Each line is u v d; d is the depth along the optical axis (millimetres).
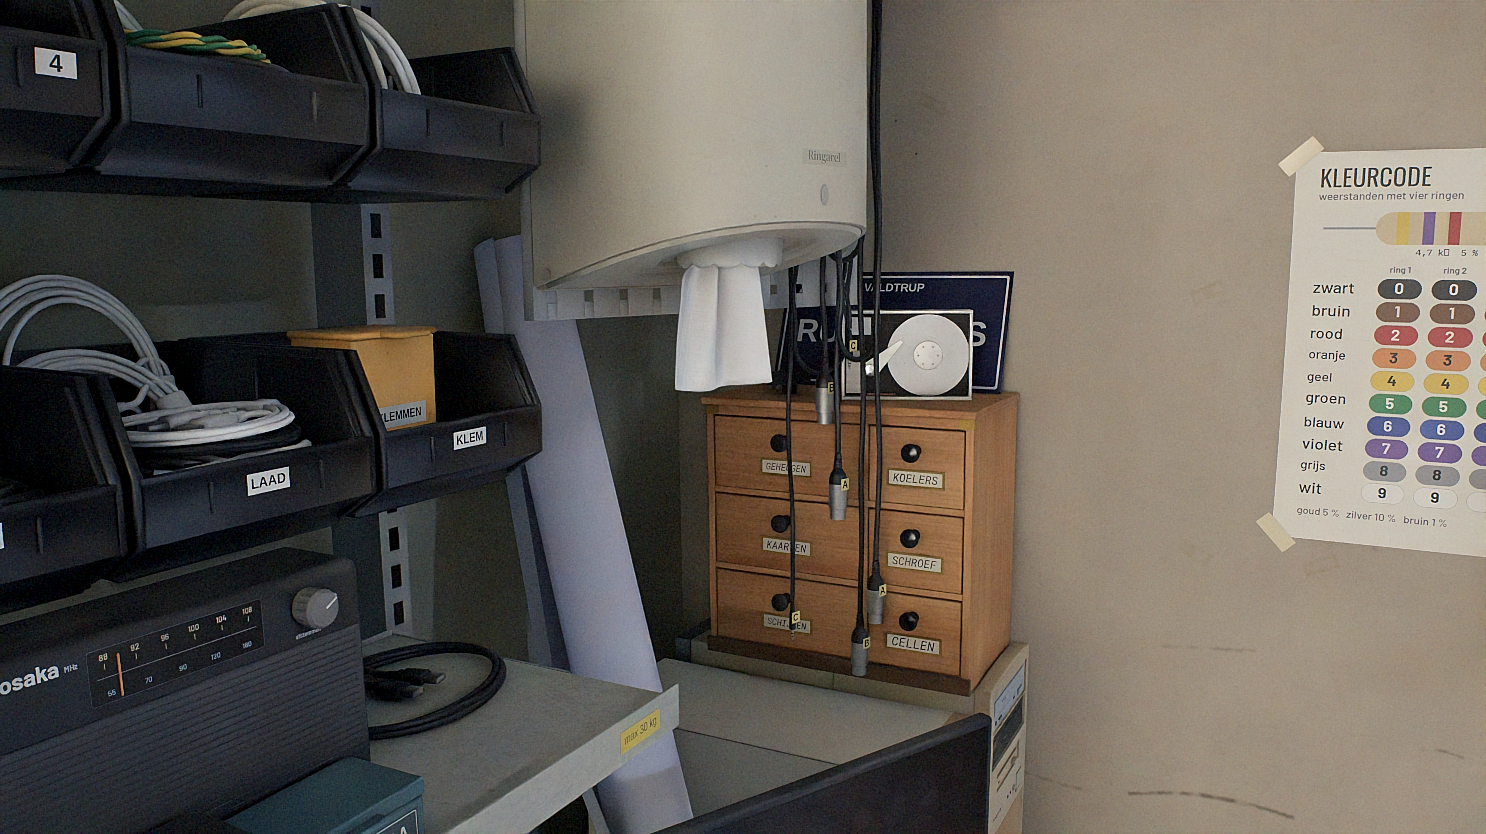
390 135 616
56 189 605
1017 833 1309
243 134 533
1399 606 1127
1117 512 1258
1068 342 1259
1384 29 1064
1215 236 1168
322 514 623
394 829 540
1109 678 1288
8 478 500
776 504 1242
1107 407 1248
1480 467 1074
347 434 623
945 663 1168
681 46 773
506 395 761
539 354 1086
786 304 1129
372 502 659
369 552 899
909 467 1158
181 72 498
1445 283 1068
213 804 518
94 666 464
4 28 424
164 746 493
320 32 605
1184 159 1172
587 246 848
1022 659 1288
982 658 1204
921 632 1177
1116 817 1305
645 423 1456
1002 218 1277
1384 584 1132
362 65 611
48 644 454
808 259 979
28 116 442
